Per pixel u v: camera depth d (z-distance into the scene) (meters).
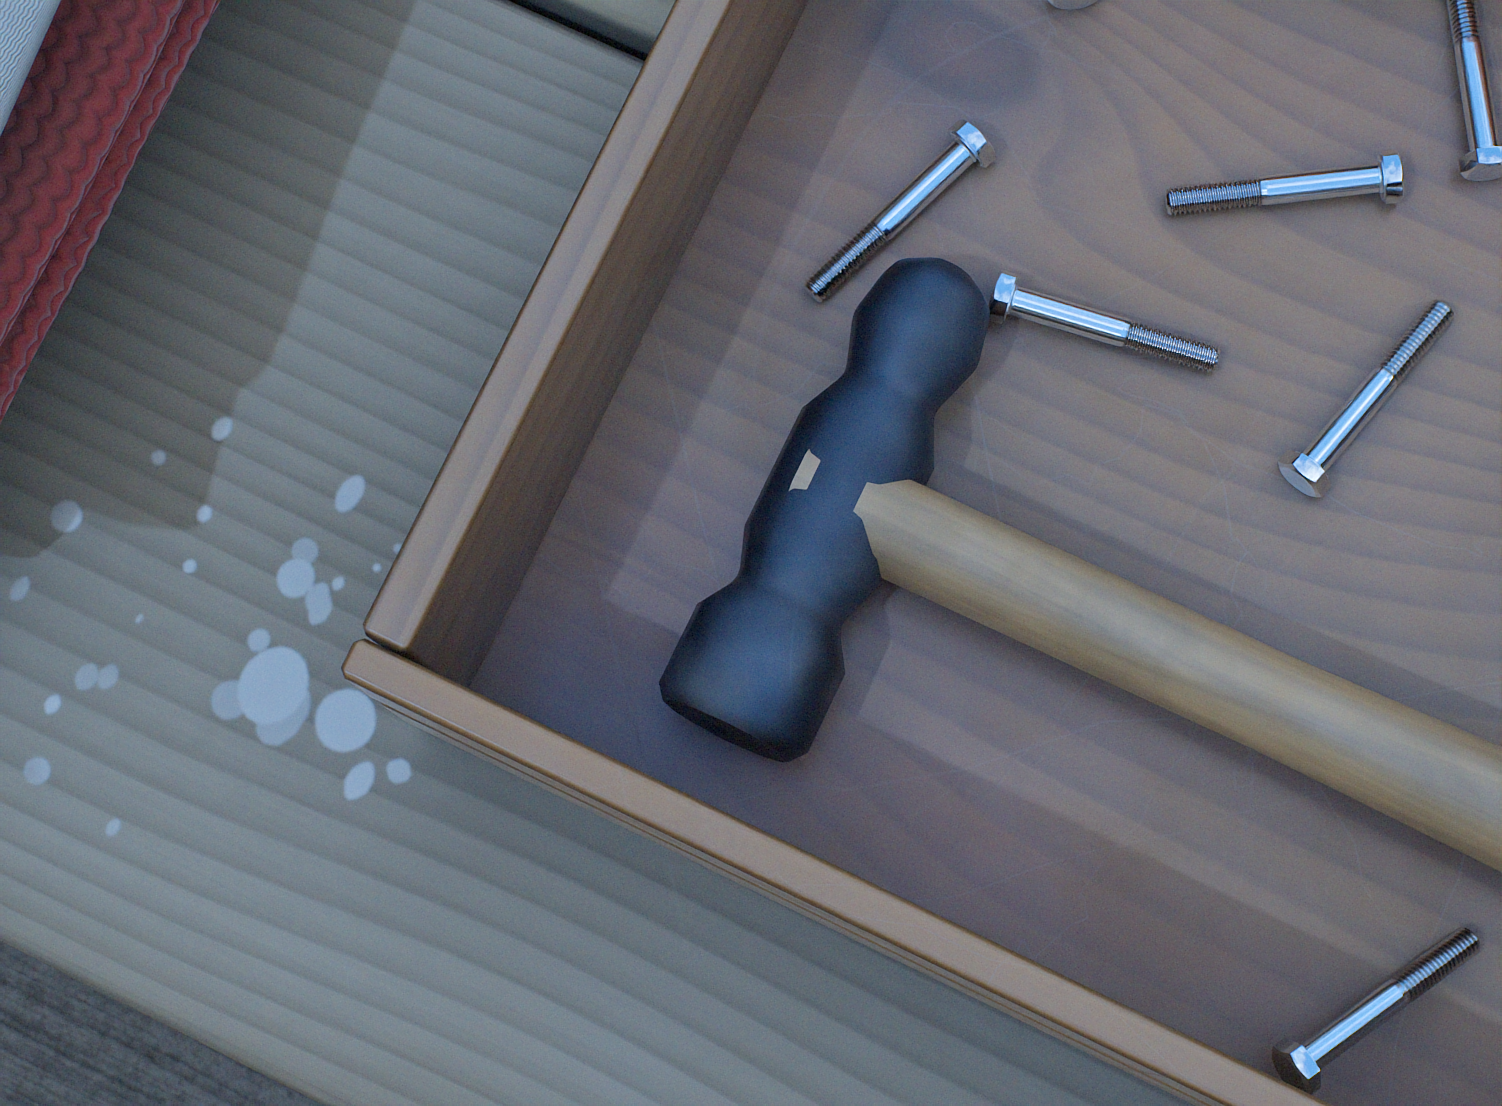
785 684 0.545
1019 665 0.573
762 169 0.595
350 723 0.590
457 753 0.588
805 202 0.594
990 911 0.564
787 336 0.588
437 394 0.603
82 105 0.548
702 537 0.582
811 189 0.594
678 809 0.506
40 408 0.608
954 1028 0.572
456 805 0.586
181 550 0.600
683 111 0.535
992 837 0.567
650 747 0.575
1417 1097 0.553
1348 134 0.589
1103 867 0.565
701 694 0.545
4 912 0.588
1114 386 0.582
